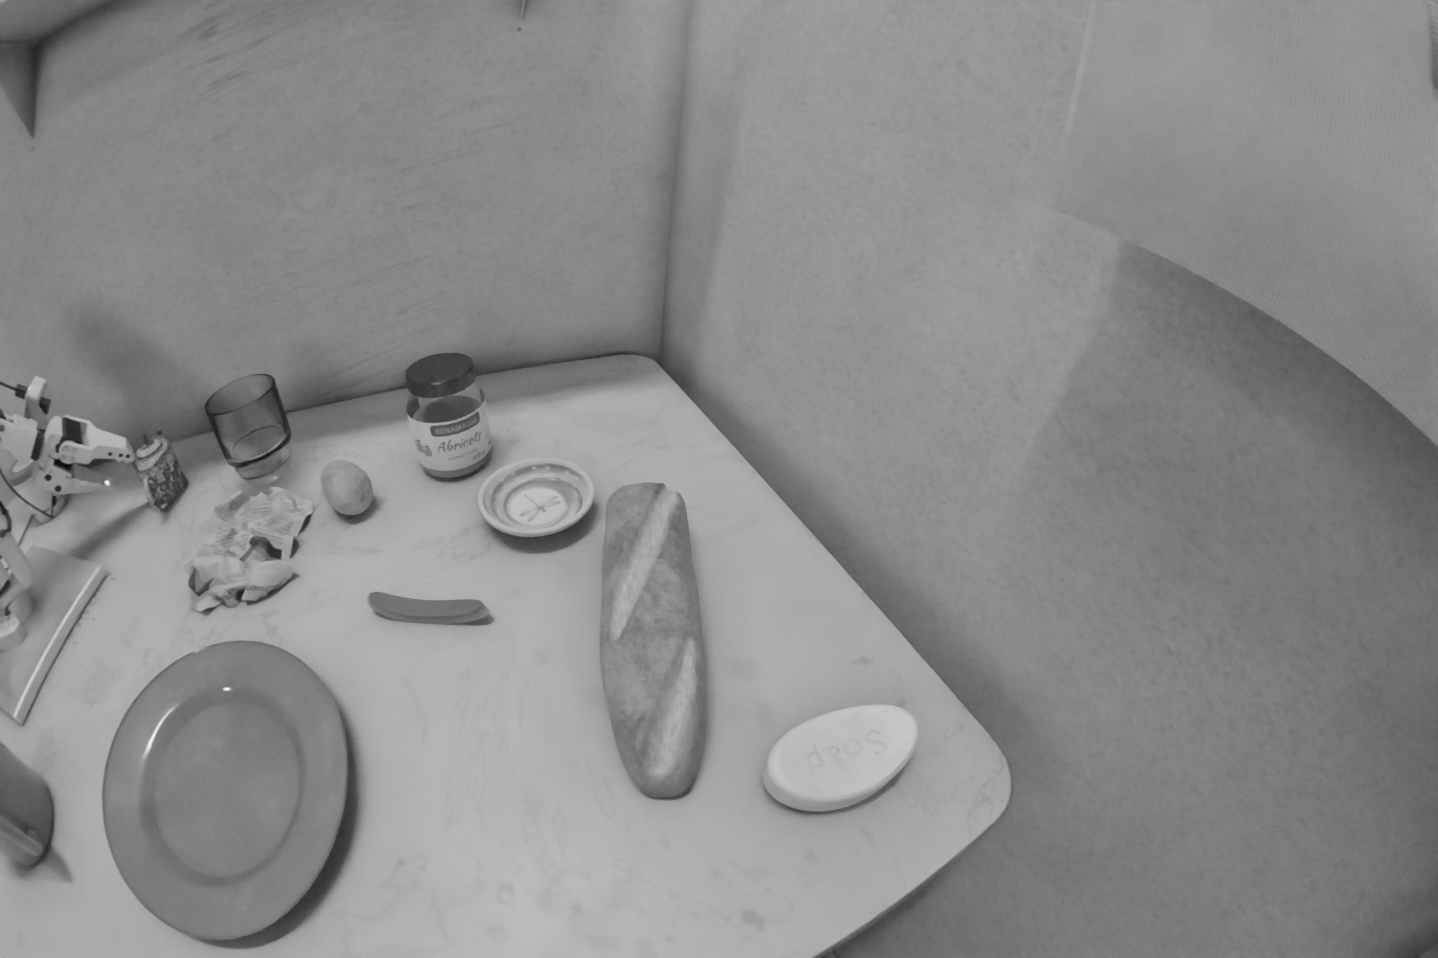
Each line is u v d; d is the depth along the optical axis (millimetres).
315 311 468
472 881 193
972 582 326
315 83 333
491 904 186
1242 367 153
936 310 311
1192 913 158
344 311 487
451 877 192
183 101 255
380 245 470
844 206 359
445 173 462
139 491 346
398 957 149
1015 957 292
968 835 235
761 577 392
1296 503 136
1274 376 140
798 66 354
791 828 241
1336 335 82
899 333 344
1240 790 152
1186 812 181
